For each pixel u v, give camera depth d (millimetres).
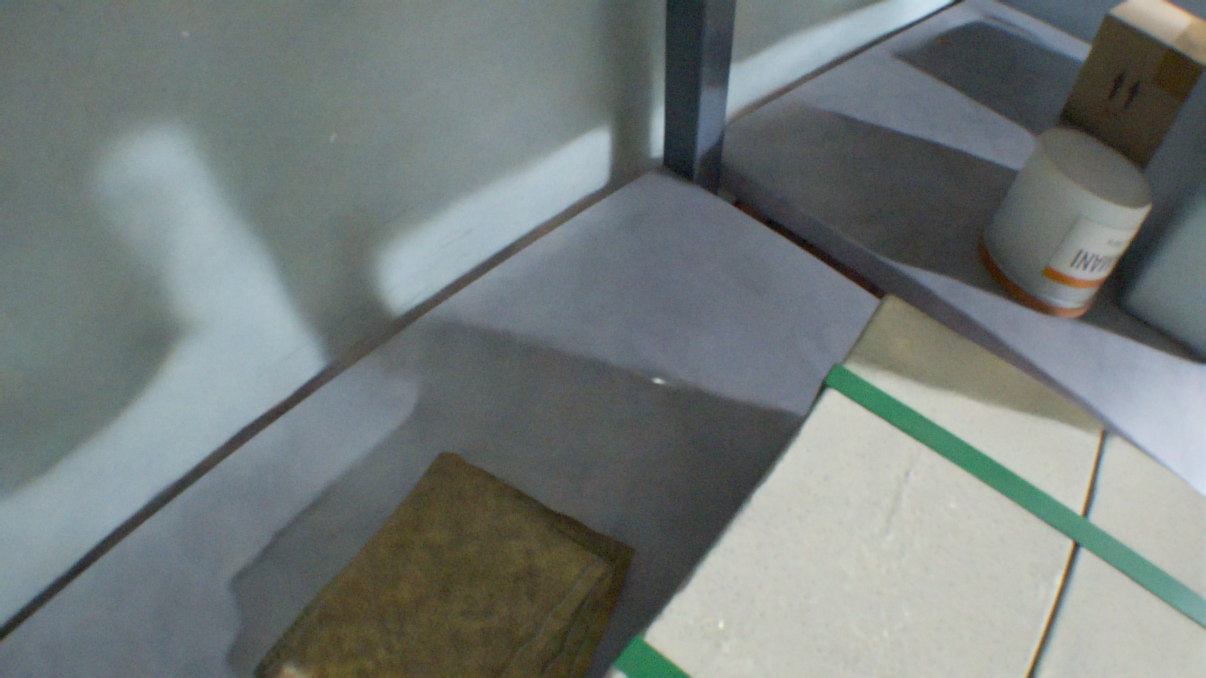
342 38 275
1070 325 379
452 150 380
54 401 248
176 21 205
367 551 266
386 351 385
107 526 315
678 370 368
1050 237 350
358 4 269
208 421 347
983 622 149
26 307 213
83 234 223
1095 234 323
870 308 394
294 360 380
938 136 537
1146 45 447
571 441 339
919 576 161
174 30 206
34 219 198
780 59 603
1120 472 174
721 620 158
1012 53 695
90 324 248
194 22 211
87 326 247
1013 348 369
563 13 371
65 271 223
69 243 218
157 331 285
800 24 587
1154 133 489
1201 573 145
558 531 273
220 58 232
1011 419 193
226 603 275
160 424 317
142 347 282
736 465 326
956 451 186
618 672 150
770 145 521
